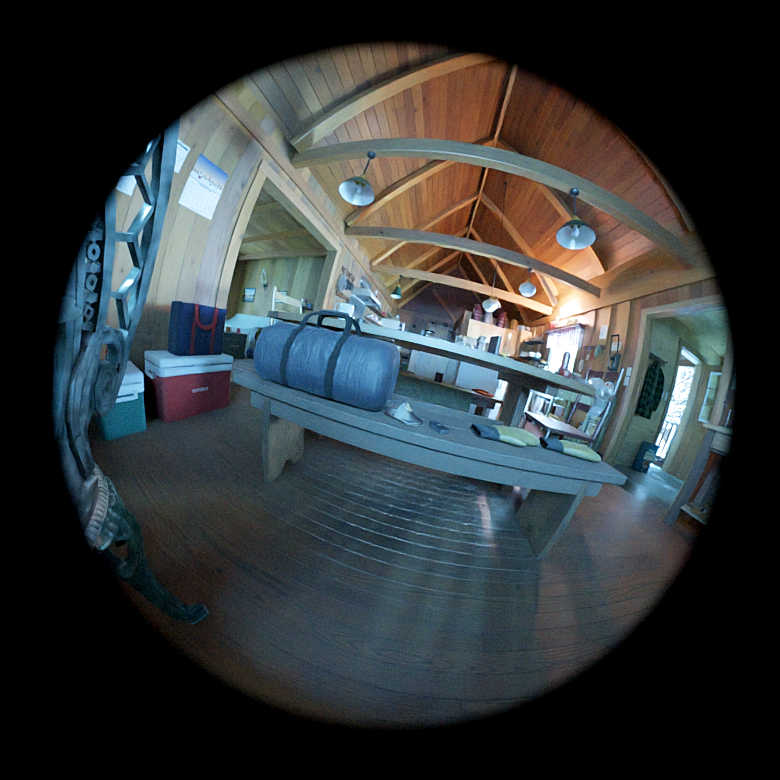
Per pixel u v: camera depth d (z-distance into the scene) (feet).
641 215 2.221
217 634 0.526
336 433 1.983
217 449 2.481
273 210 6.286
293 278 12.972
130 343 0.373
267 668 0.469
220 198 2.753
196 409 3.075
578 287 7.016
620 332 5.576
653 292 3.674
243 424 3.497
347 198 4.238
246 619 0.723
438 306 26.059
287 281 13.099
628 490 3.382
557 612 0.975
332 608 1.053
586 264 7.244
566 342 9.571
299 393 2.049
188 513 1.303
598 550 1.660
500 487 3.350
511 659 0.658
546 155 4.715
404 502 2.678
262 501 1.952
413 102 3.473
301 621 0.873
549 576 1.431
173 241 2.261
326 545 1.682
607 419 5.717
